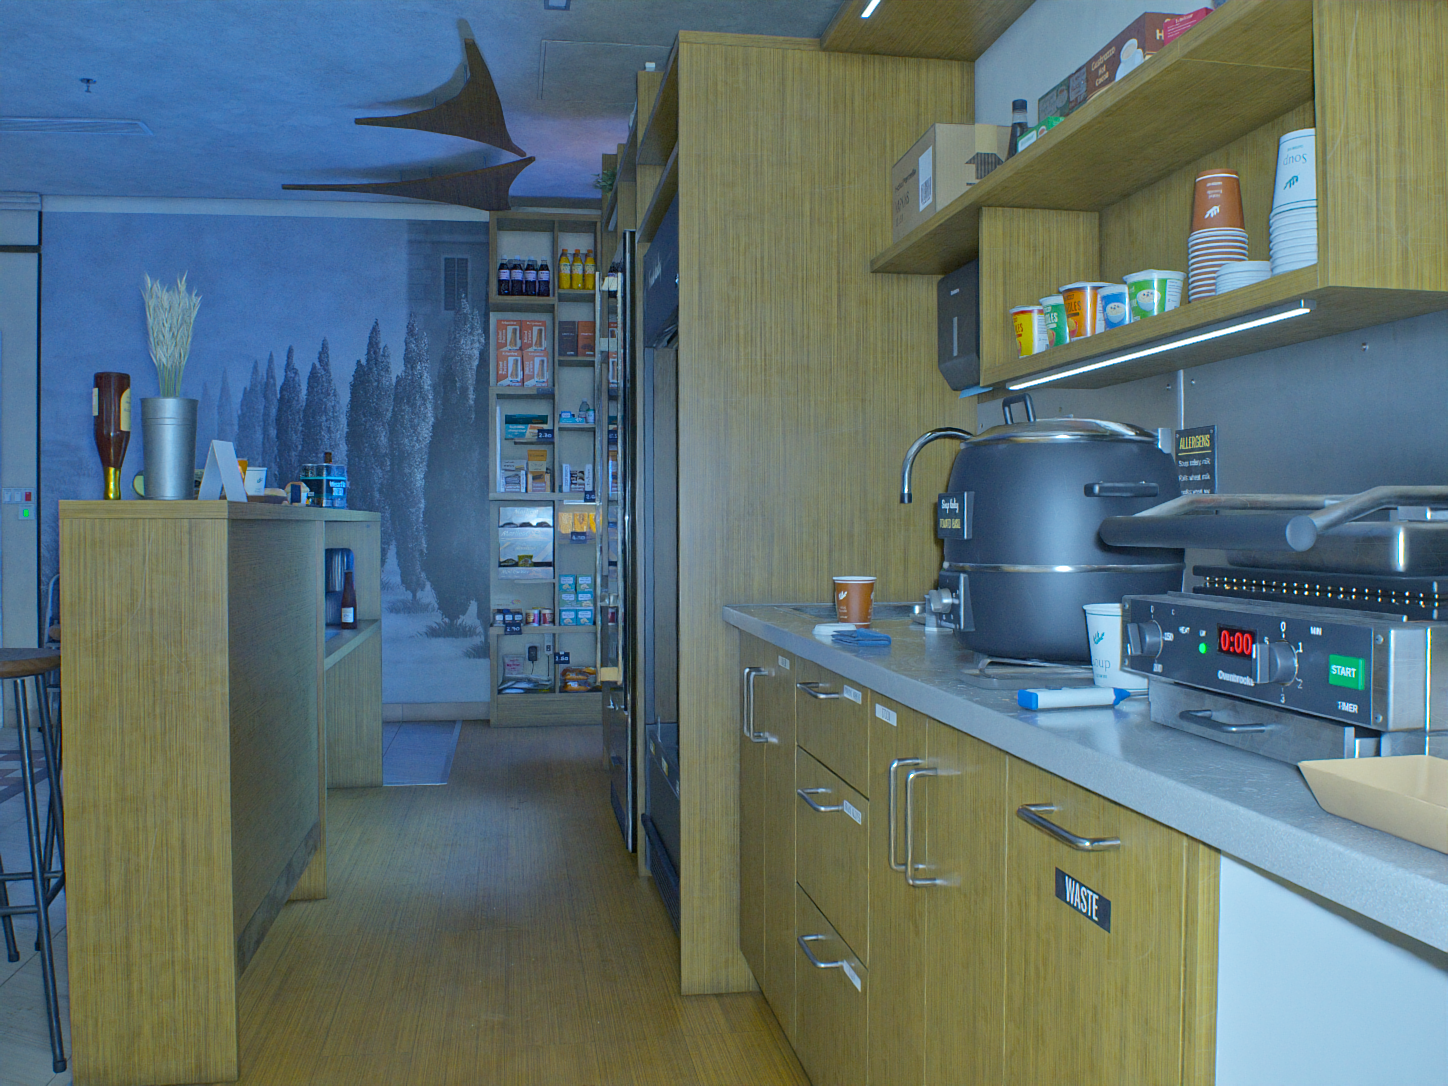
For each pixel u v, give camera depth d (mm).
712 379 2958
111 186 6616
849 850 1997
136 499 2690
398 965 3151
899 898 1736
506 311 7162
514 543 7143
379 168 6373
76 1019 2412
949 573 1749
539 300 6917
